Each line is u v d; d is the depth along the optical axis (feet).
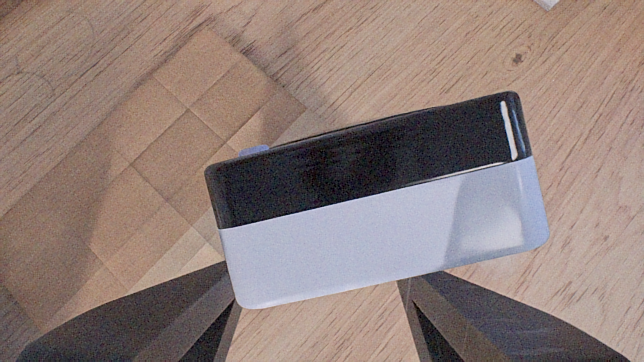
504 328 0.268
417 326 0.396
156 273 0.954
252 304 0.361
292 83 1.086
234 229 0.358
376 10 1.135
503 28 1.102
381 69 1.085
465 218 0.340
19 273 0.969
